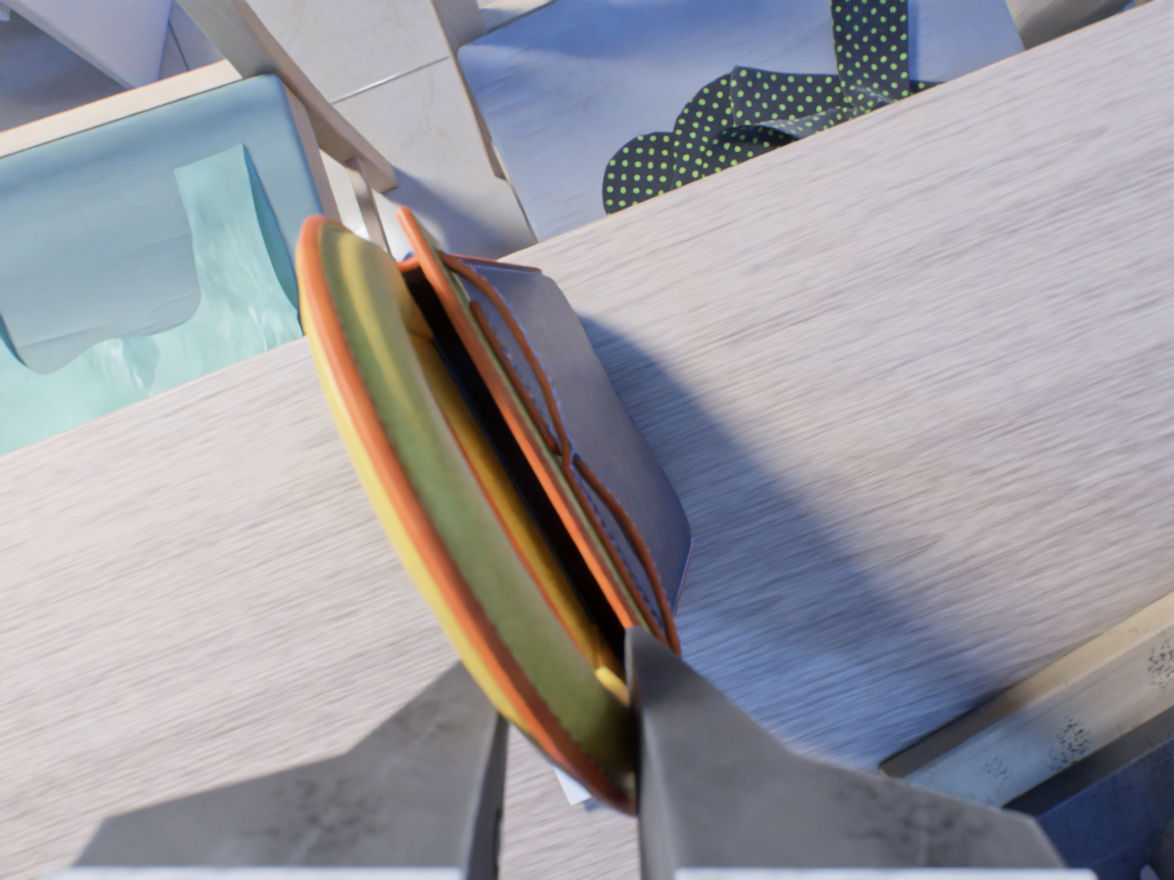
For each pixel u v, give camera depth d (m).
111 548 0.327
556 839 0.333
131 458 0.326
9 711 0.331
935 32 0.591
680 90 0.592
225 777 0.332
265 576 0.328
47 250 0.601
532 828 0.332
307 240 0.112
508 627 0.095
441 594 0.090
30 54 1.043
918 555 0.326
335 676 0.330
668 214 0.320
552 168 0.599
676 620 0.328
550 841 0.333
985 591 0.327
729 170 0.319
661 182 0.594
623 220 0.320
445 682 0.109
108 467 0.326
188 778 0.332
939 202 0.319
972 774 0.312
